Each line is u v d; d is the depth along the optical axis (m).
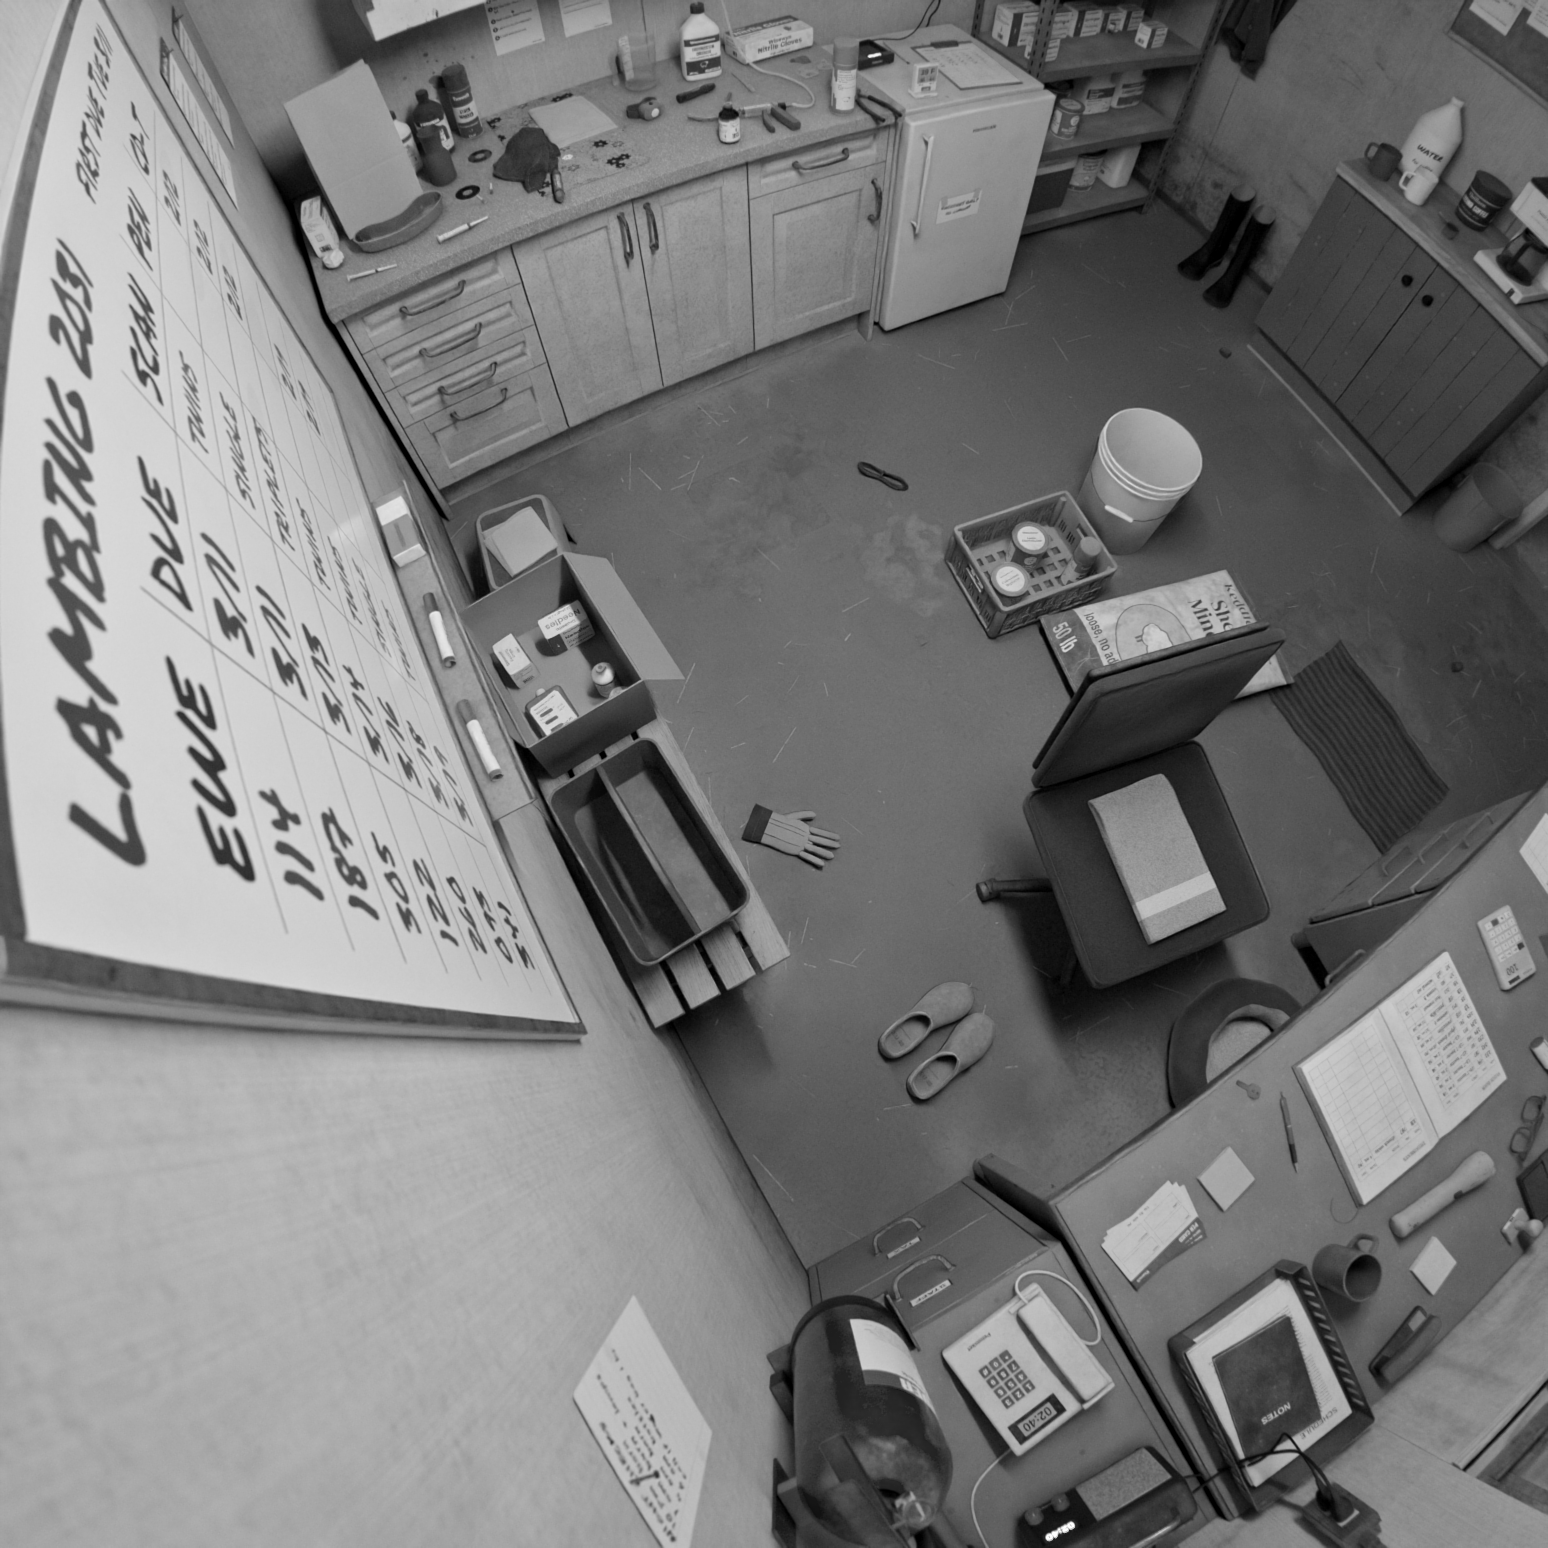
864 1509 0.468
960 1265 1.304
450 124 1.846
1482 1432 0.785
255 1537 0.166
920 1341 1.121
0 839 0.206
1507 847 1.324
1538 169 1.618
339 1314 0.277
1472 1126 1.153
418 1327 0.323
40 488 0.306
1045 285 2.831
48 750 0.255
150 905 0.283
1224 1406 1.003
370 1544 0.205
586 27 1.771
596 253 1.896
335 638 0.723
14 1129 0.177
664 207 1.872
